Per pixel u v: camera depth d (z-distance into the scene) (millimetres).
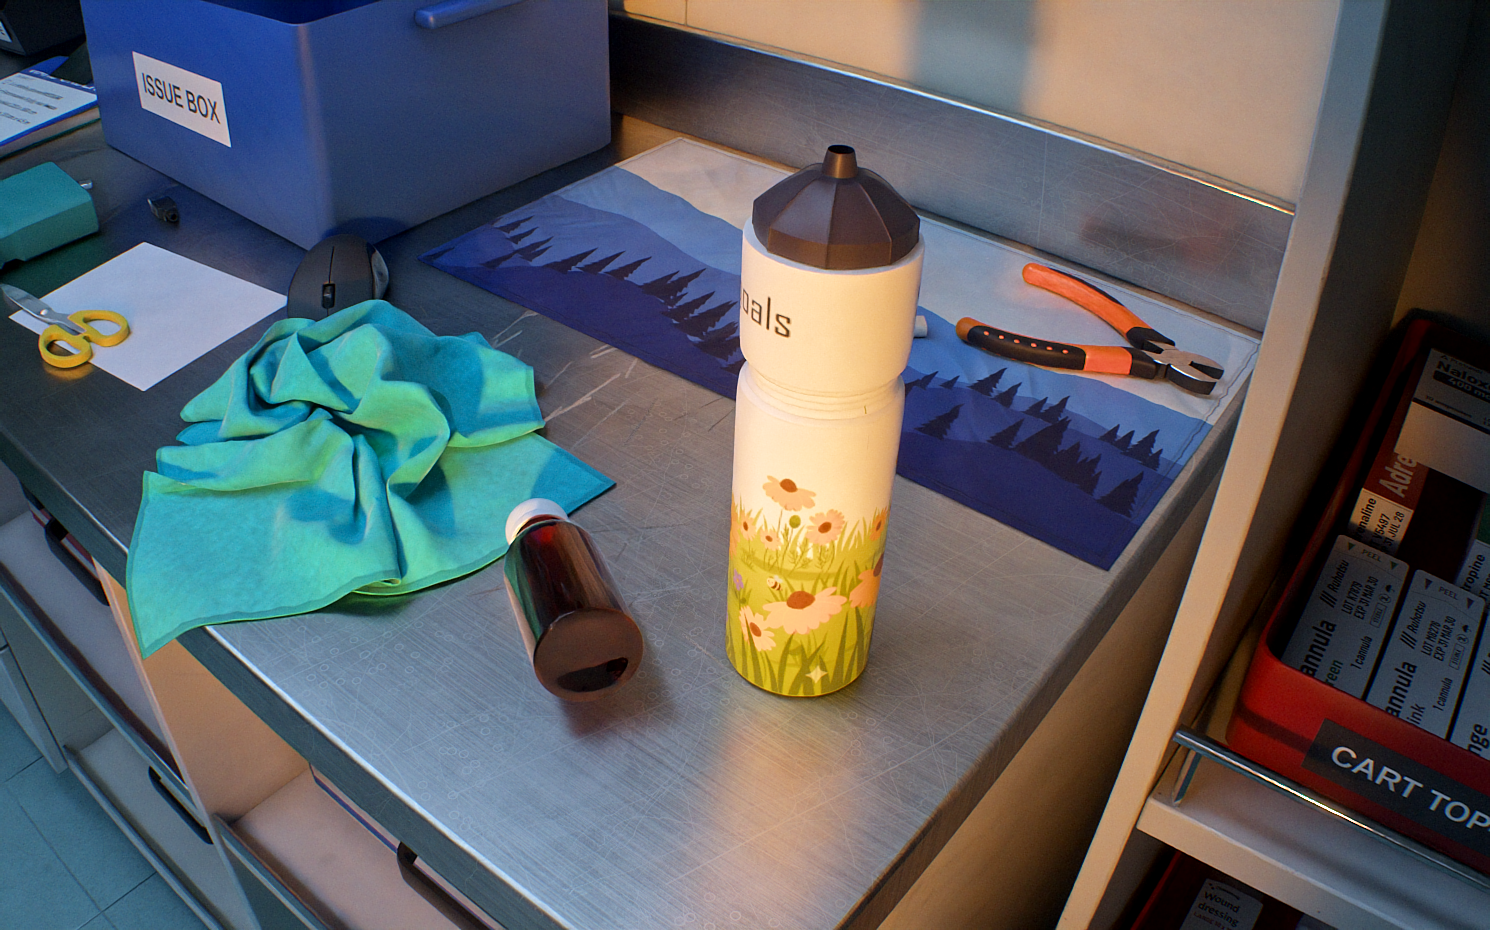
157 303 760
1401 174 429
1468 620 490
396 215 827
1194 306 771
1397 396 679
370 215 809
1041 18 761
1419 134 454
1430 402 551
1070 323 748
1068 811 806
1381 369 706
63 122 1033
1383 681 462
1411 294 671
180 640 559
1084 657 557
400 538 556
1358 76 281
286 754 936
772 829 442
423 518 564
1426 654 474
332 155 763
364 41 744
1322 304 327
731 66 926
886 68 857
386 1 743
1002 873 689
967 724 485
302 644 515
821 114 895
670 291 770
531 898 416
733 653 504
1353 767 424
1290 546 583
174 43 824
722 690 500
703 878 424
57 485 602
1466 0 504
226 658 517
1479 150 601
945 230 851
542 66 874
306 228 800
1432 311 666
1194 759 429
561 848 433
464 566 554
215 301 761
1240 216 719
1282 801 445
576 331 731
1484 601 500
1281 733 441
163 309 753
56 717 1346
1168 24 705
